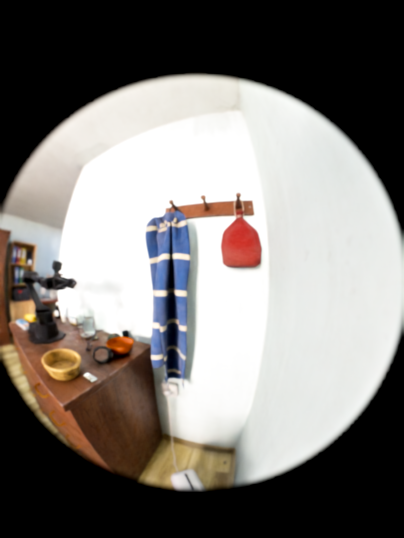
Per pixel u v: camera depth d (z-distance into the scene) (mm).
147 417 516
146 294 652
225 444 533
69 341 493
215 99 442
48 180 870
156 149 668
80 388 248
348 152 62
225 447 528
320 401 115
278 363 322
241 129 528
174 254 517
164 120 617
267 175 400
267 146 319
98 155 833
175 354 600
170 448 544
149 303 647
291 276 299
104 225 743
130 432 371
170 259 554
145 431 470
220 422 549
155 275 564
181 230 524
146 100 419
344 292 121
